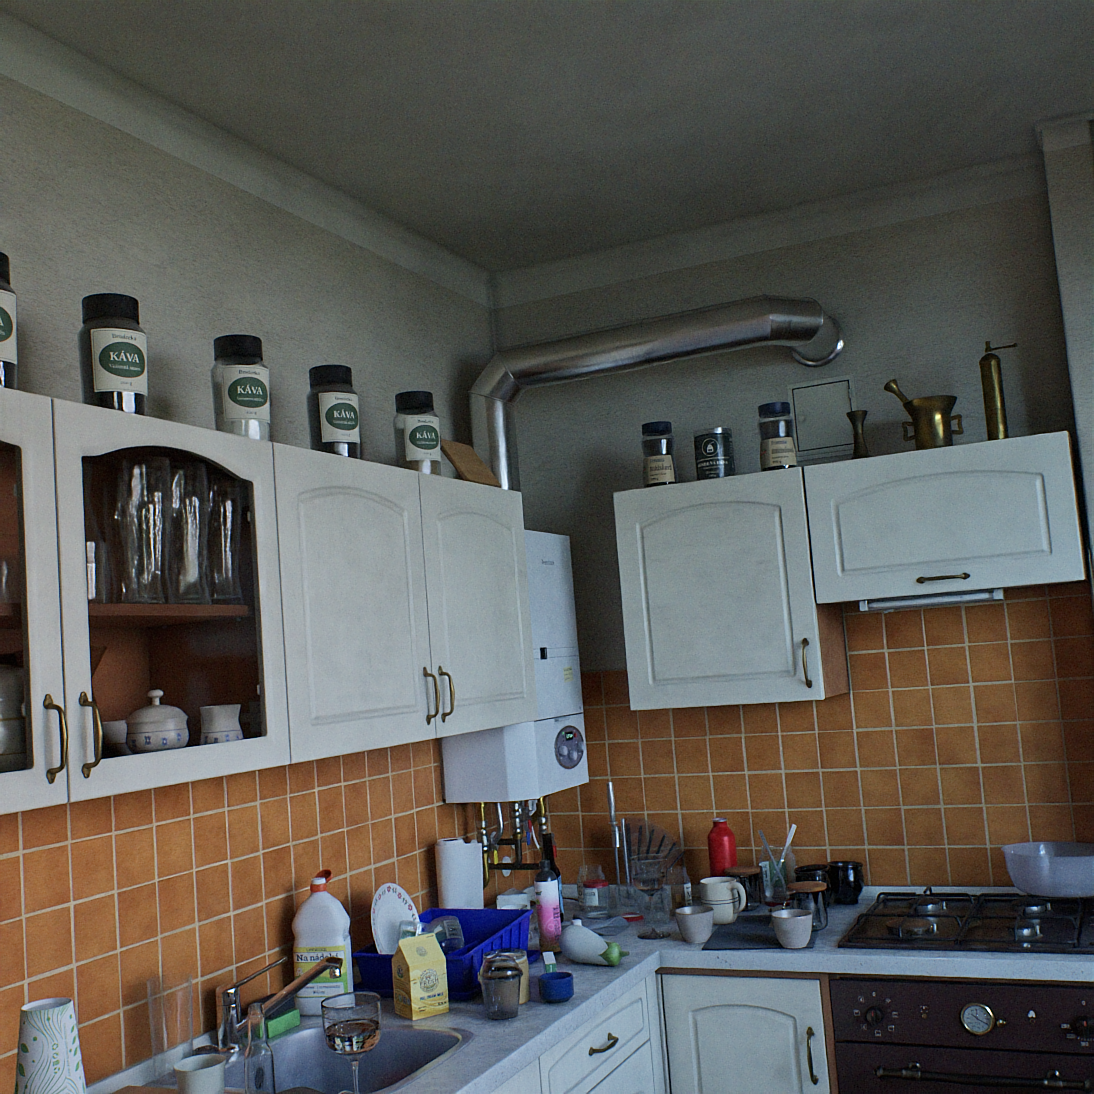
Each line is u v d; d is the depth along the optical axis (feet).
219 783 8.010
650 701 10.439
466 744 10.412
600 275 11.937
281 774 8.589
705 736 11.251
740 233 11.365
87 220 7.516
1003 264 10.386
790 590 9.985
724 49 8.081
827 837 10.746
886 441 10.718
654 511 10.508
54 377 7.145
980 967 8.352
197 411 8.235
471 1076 6.765
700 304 11.494
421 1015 7.966
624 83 8.452
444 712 8.716
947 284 10.569
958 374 10.494
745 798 11.064
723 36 7.908
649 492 10.536
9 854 6.492
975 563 9.402
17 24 7.114
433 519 8.869
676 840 11.315
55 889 6.734
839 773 10.728
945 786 10.355
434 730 8.567
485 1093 6.784
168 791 7.587
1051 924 9.095
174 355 8.090
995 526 9.353
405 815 9.956
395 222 10.729
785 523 10.029
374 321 10.374
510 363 10.969
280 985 8.338
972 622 10.331
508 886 11.388
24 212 7.076
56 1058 4.445
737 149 9.728
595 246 11.764
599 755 11.673
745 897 9.858
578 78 8.326
